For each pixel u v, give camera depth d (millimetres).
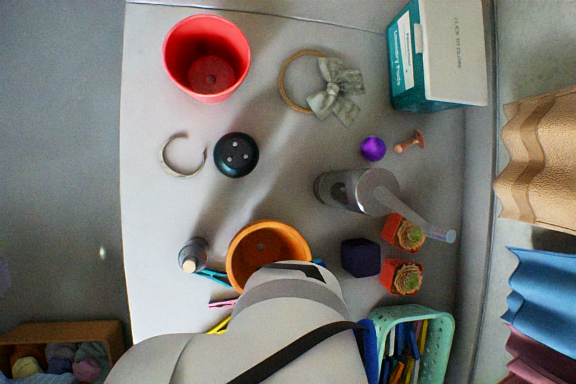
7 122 1022
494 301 493
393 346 497
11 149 1036
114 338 1093
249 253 447
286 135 454
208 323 446
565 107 292
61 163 1099
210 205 432
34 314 1111
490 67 474
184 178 418
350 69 466
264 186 452
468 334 532
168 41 312
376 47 482
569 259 296
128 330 1234
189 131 414
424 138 523
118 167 1169
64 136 1093
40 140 1066
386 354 537
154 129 400
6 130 1023
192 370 101
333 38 460
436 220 546
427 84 379
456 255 569
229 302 442
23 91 1028
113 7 1093
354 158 488
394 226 475
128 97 385
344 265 483
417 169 524
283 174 458
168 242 420
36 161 1069
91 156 1133
